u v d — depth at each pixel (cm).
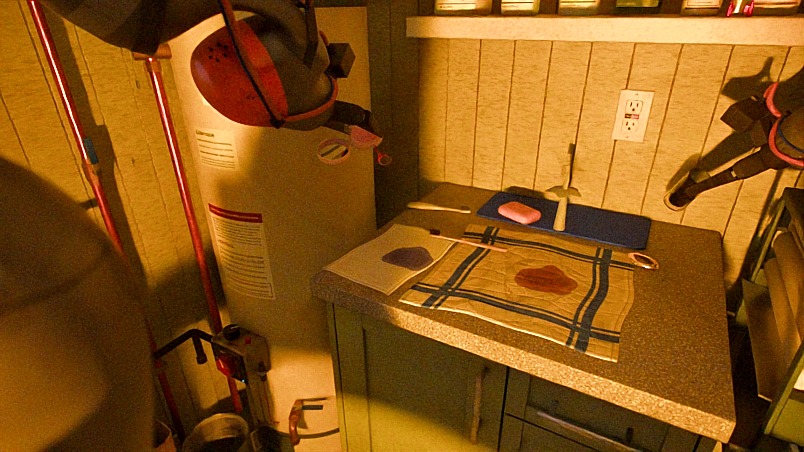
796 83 88.5
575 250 97.7
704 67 94.5
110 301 20.2
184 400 149.6
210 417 148.5
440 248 99.0
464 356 81.9
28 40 93.8
